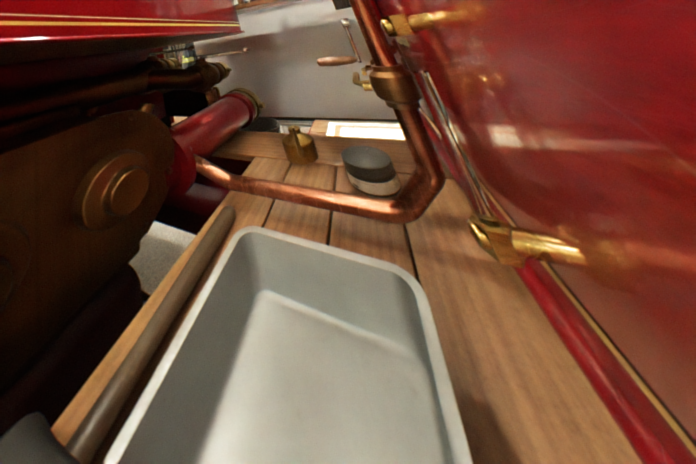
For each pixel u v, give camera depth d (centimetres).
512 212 17.4
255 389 19.8
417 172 31.5
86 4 35.7
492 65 11.8
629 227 7.5
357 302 23.2
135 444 15.0
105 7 38.4
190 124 59.8
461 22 13.3
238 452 16.9
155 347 22.6
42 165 30.1
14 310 24.4
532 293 16.8
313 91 102.8
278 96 110.4
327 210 38.6
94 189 32.1
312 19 106.5
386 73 33.1
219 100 80.2
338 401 18.5
